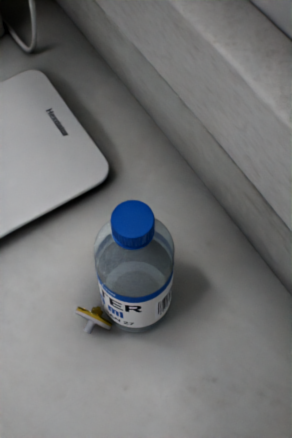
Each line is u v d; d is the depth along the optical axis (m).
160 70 0.494
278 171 0.406
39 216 0.584
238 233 0.591
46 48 0.706
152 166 0.627
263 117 0.389
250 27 0.405
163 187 0.616
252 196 0.532
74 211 0.603
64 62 0.695
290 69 0.387
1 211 0.583
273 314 0.553
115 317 0.521
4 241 0.588
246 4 0.416
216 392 0.520
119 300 0.481
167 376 0.527
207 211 0.603
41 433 0.503
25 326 0.548
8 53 0.704
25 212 0.582
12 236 0.591
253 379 0.525
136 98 0.664
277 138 0.386
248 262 0.577
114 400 0.517
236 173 0.537
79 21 0.702
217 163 0.563
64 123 0.631
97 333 0.545
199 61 0.427
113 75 0.685
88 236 0.590
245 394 0.518
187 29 0.418
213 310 0.555
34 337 0.543
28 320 0.551
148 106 0.645
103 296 0.503
